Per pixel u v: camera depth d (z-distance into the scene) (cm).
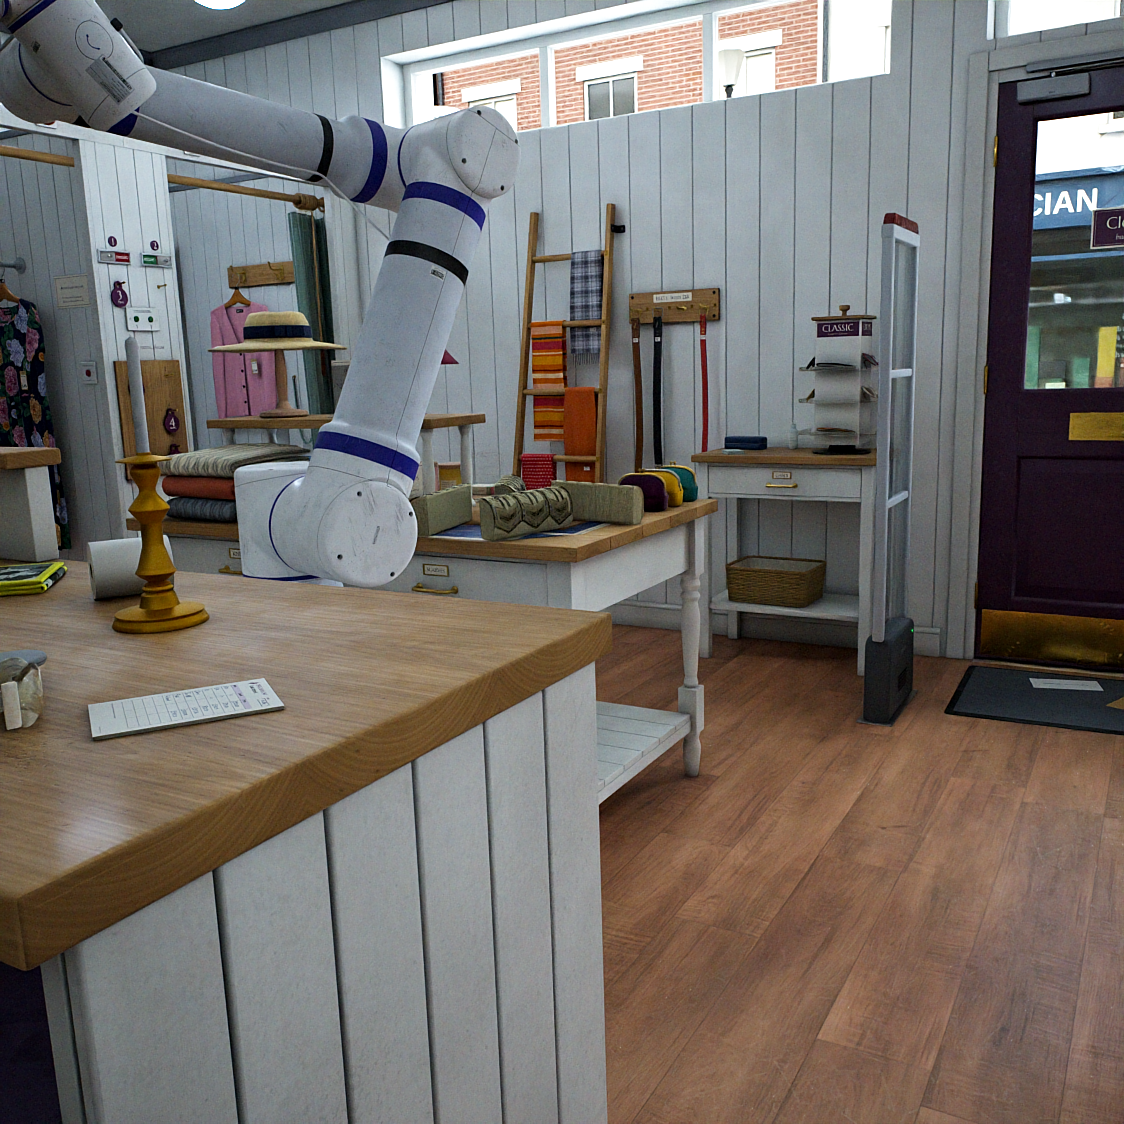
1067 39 349.5
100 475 431.6
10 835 55.5
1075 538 377.8
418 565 244.3
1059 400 371.9
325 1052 69.6
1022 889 229.9
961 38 366.4
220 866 60.7
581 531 239.6
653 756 272.7
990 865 241.1
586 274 442.5
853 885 234.0
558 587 225.9
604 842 259.0
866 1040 181.0
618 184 438.3
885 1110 164.1
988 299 376.8
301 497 156.0
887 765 301.6
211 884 60.0
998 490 387.2
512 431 485.5
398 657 87.5
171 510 281.0
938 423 393.3
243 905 62.3
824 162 396.3
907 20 373.7
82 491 439.1
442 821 79.5
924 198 381.6
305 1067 68.0
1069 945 207.8
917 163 380.6
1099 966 200.4
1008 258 371.7
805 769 300.6
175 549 284.3
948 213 378.6
